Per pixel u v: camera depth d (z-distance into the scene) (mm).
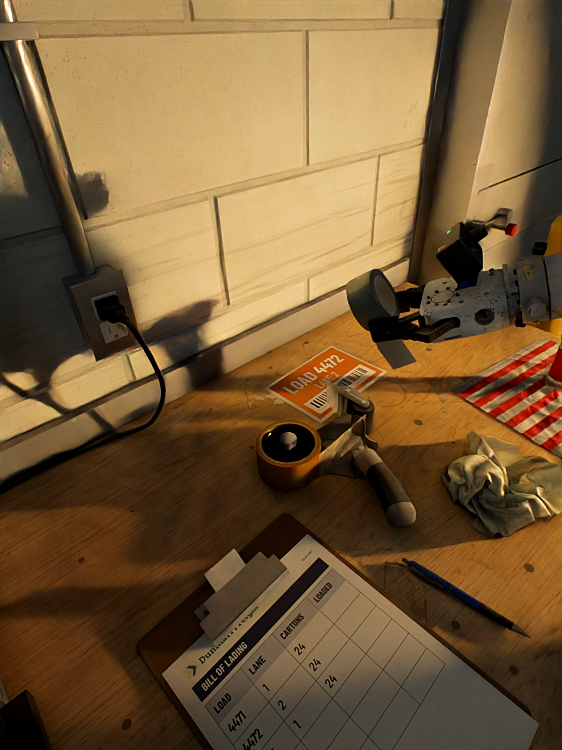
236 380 822
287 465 582
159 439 704
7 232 524
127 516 589
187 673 434
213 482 629
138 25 525
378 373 819
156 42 540
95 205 575
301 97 711
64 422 658
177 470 650
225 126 647
